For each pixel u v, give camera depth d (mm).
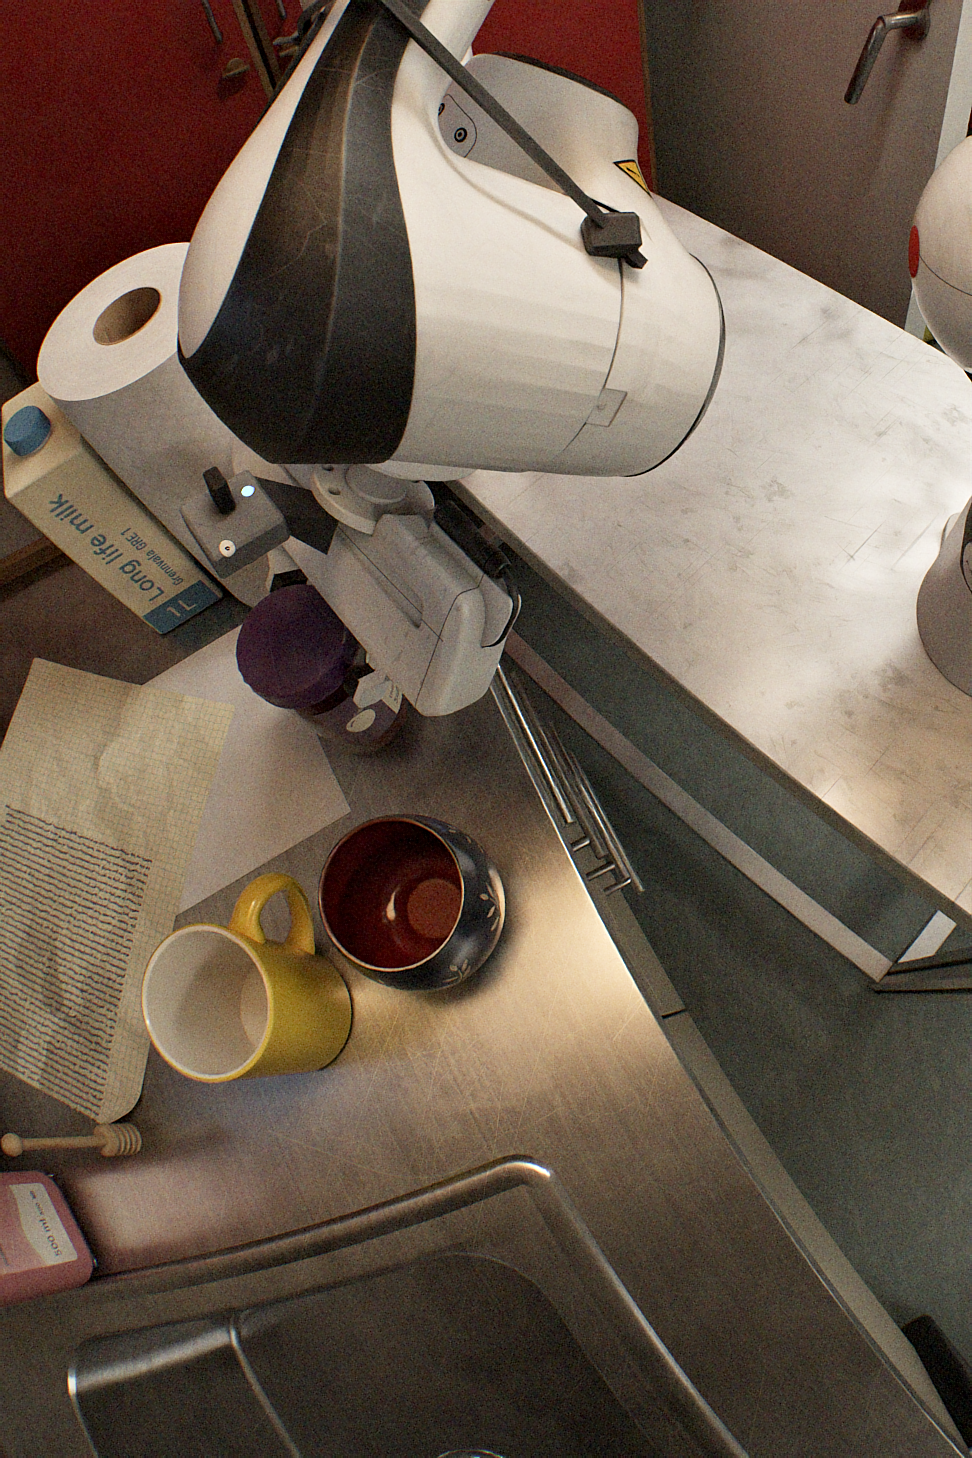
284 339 169
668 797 1167
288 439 185
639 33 1166
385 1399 293
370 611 353
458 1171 310
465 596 331
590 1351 250
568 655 1451
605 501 634
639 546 609
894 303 1129
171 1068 318
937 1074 1020
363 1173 302
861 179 1065
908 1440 218
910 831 483
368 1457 256
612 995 376
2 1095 277
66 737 434
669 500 635
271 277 164
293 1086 326
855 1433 222
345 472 363
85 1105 289
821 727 526
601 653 1456
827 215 1187
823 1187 914
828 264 1249
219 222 170
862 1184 916
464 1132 324
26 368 942
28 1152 259
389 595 349
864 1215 885
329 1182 295
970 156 278
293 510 318
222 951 329
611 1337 256
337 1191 293
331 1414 275
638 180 283
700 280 272
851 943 1036
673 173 1662
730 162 1399
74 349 346
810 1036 1062
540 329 216
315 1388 287
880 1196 904
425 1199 295
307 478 370
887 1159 940
